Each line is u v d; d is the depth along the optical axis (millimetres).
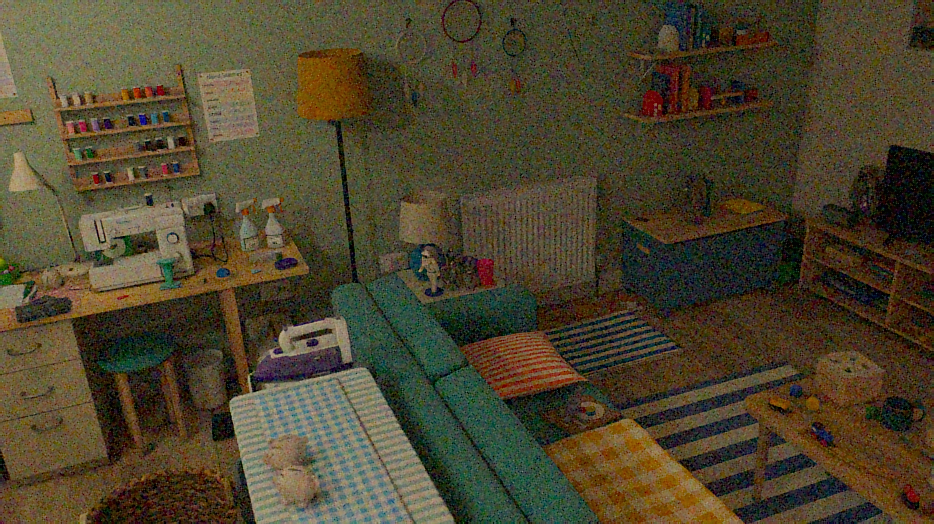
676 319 4277
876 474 2397
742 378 3702
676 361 3876
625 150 4337
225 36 3372
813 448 2533
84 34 3176
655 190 4510
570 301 4537
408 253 4066
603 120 4216
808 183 4784
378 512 1640
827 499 2924
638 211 4519
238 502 2590
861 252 4322
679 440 3288
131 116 3300
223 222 3652
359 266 3989
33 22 3098
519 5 3812
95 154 3333
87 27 3171
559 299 4514
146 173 3435
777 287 4583
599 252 4519
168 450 3396
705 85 4380
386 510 1644
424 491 1700
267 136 3587
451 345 2411
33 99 3191
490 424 2030
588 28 3991
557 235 4236
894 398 2635
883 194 3948
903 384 3605
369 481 1732
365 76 3368
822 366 2796
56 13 3115
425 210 3375
